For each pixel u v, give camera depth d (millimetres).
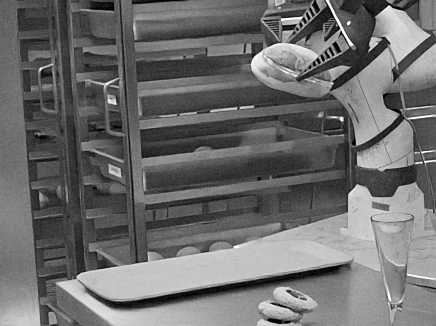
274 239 2480
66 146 3092
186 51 3579
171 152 3055
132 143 2651
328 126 5607
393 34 2399
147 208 3071
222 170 2798
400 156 2403
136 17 2661
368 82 2367
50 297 3503
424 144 5819
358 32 1751
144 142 3029
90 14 2873
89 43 2954
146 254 2699
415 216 2428
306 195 5600
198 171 2773
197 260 2153
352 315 1820
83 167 2991
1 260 1229
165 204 3090
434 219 2586
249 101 2805
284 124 3194
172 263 2135
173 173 2749
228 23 2756
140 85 2667
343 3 1705
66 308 2052
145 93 2692
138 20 2663
